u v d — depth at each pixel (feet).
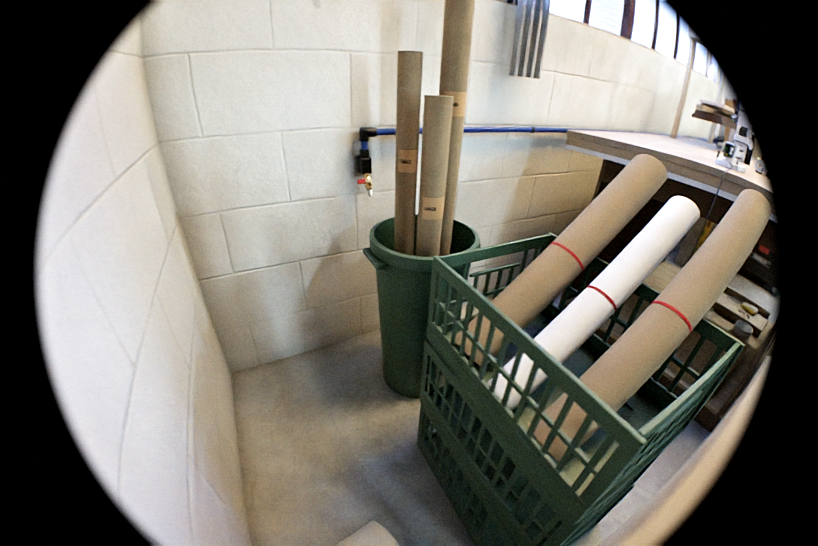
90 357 1.033
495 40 3.628
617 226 2.172
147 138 2.325
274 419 3.618
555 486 1.541
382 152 3.700
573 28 3.996
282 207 3.484
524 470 1.785
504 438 1.897
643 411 2.027
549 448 1.619
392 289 3.166
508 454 1.901
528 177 4.927
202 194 3.052
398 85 2.630
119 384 1.212
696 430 3.484
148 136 2.360
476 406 2.124
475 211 4.768
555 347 1.929
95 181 1.326
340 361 4.444
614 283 1.929
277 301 3.997
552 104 4.463
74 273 1.035
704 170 2.824
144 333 1.633
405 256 2.847
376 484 3.052
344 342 4.767
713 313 5.068
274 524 2.660
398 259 2.877
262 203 3.368
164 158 2.748
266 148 3.131
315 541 2.570
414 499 2.938
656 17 4.902
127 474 1.031
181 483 1.538
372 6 2.911
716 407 3.384
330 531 2.653
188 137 2.765
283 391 3.967
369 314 4.788
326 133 3.325
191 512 1.520
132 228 1.755
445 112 2.420
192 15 2.312
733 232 1.615
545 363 1.476
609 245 5.204
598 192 4.378
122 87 1.781
